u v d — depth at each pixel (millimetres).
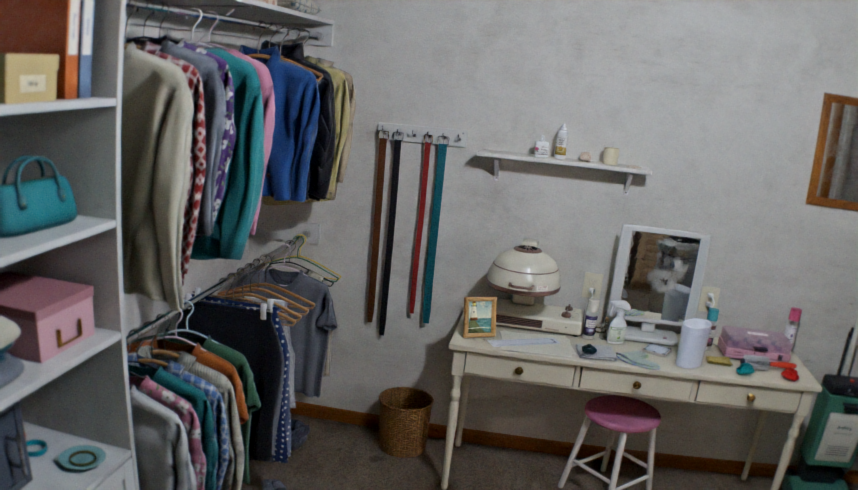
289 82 2485
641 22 2839
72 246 1630
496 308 3066
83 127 1544
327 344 3153
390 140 3167
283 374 2597
